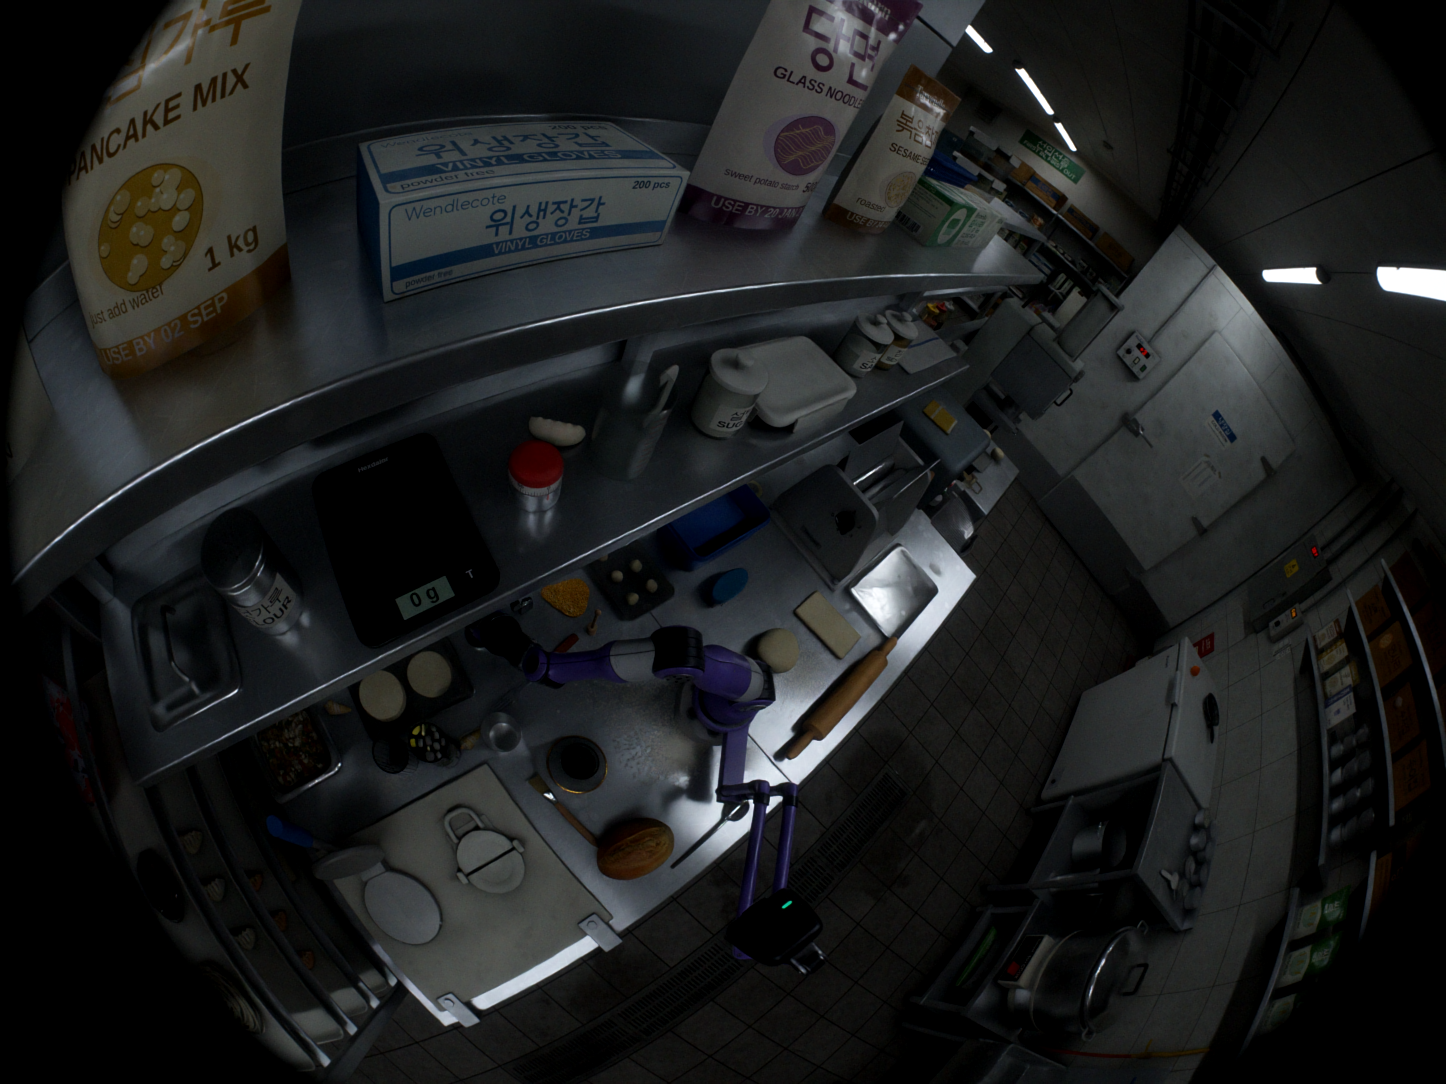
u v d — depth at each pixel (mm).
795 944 319
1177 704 1580
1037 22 1307
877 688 1087
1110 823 1499
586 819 683
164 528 241
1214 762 1430
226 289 124
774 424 739
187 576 249
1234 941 480
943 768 1909
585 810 693
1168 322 2425
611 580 984
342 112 201
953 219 607
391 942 348
